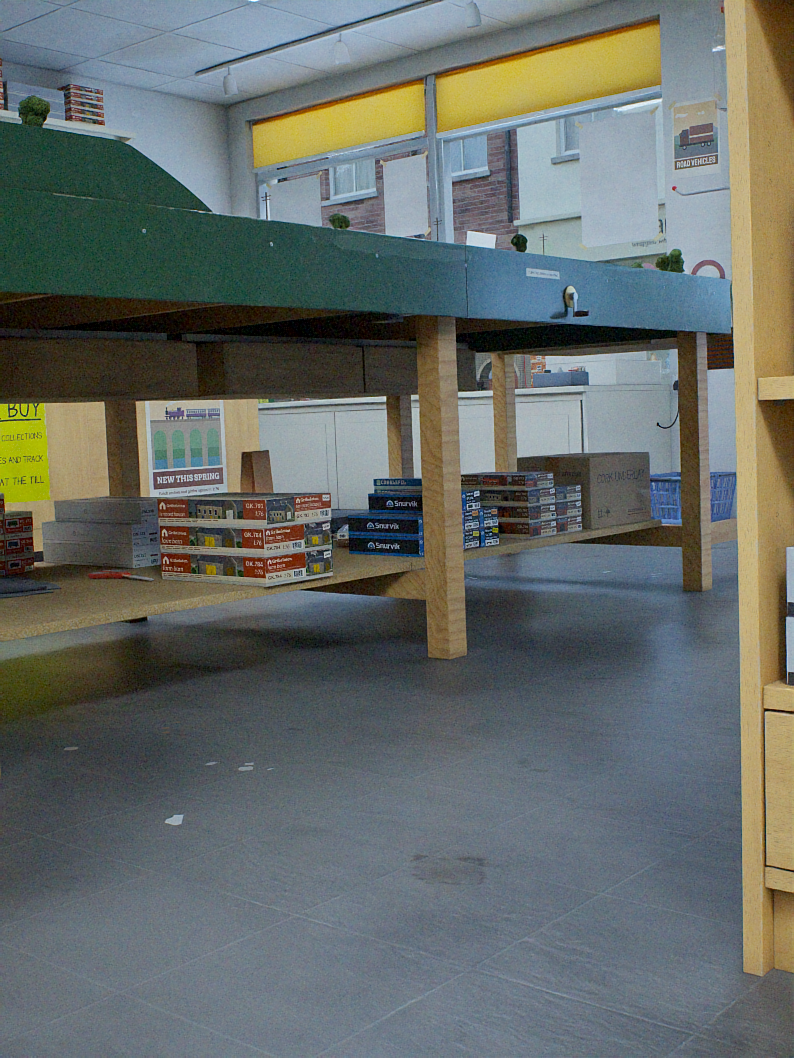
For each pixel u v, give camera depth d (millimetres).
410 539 2880
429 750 1970
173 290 2053
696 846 1484
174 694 2459
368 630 3130
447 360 2678
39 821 1678
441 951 1219
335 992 1139
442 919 1298
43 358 2787
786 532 1148
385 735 2075
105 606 2261
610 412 5585
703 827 1551
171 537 2608
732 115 1085
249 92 7433
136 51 6520
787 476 1147
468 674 2544
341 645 2933
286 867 1470
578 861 1451
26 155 1859
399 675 2561
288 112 7486
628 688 2354
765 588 1116
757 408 1098
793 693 1097
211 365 3214
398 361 3687
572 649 2769
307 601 3685
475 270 2656
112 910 1355
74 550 3004
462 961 1194
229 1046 1044
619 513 3506
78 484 4713
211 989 1154
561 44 6257
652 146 6043
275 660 2777
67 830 1636
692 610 3239
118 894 1402
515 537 3219
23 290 1843
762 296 1102
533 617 3230
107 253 1954
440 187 6829
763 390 1092
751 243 1084
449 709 2243
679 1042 1020
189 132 7515
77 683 2602
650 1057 998
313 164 7402
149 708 2343
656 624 3049
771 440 1120
